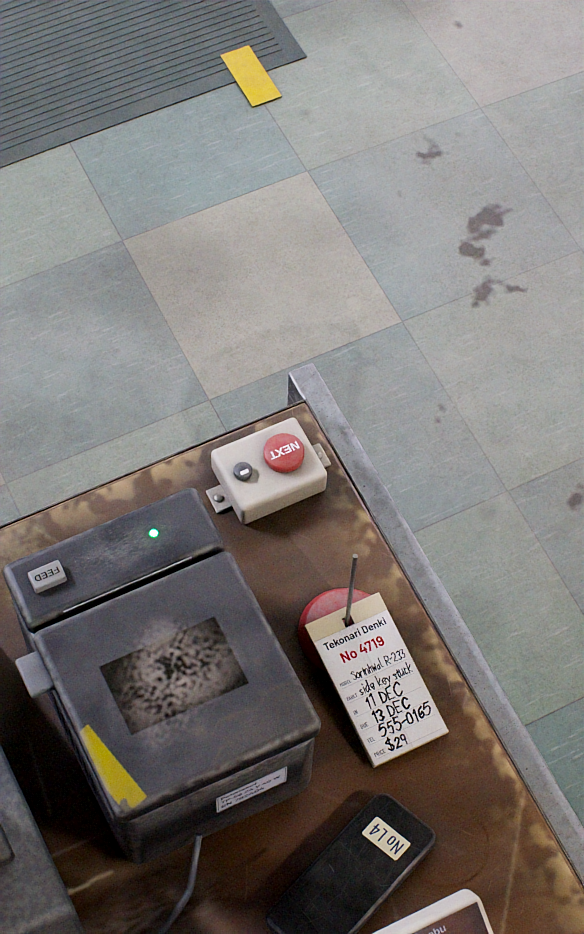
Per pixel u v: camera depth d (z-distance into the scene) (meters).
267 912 1.096
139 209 2.525
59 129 2.594
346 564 1.234
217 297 2.452
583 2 2.755
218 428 2.348
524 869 1.128
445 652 1.203
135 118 2.610
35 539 1.239
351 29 2.710
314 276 2.473
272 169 2.566
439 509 2.295
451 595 2.235
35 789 1.148
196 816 1.080
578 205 2.547
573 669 2.188
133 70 2.653
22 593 1.083
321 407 1.320
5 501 2.287
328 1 2.739
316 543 1.242
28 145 2.578
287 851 1.131
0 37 2.684
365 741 1.160
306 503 1.257
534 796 1.153
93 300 2.445
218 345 2.412
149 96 2.629
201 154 2.578
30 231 2.502
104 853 1.128
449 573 2.250
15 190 2.539
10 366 2.389
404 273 2.479
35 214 2.518
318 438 1.284
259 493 1.231
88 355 2.400
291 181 2.556
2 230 2.503
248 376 2.389
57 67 2.655
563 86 2.662
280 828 1.139
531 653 2.197
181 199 2.535
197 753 1.031
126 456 2.324
